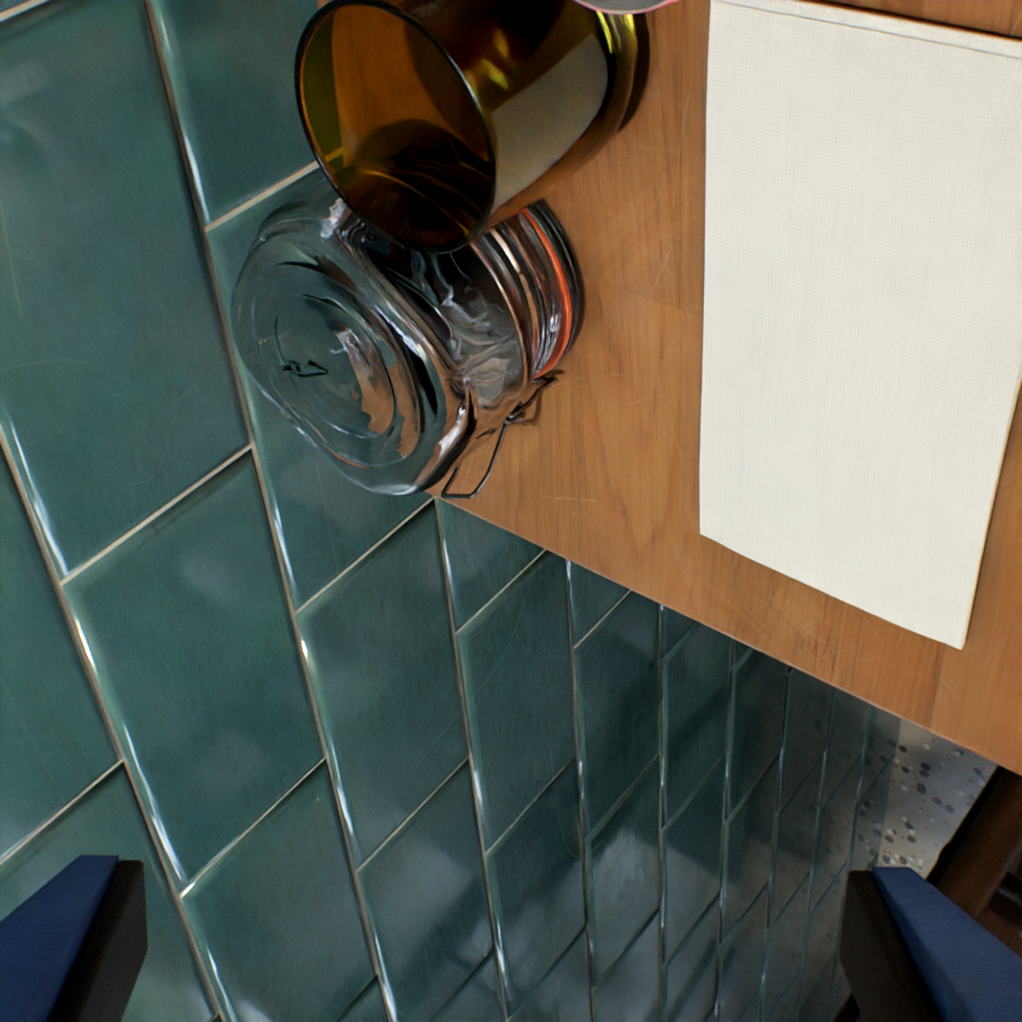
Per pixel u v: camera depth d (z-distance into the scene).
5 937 0.100
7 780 0.549
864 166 0.406
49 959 0.097
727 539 0.532
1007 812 0.897
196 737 0.632
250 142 0.530
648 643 0.999
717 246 0.457
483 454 0.611
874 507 0.473
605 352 0.528
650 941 1.238
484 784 0.874
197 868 0.668
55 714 0.556
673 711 1.083
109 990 0.104
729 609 0.565
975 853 0.880
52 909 0.105
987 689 0.500
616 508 0.574
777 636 0.555
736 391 0.484
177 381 0.544
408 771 0.793
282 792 0.701
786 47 0.400
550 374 0.554
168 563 0.577
